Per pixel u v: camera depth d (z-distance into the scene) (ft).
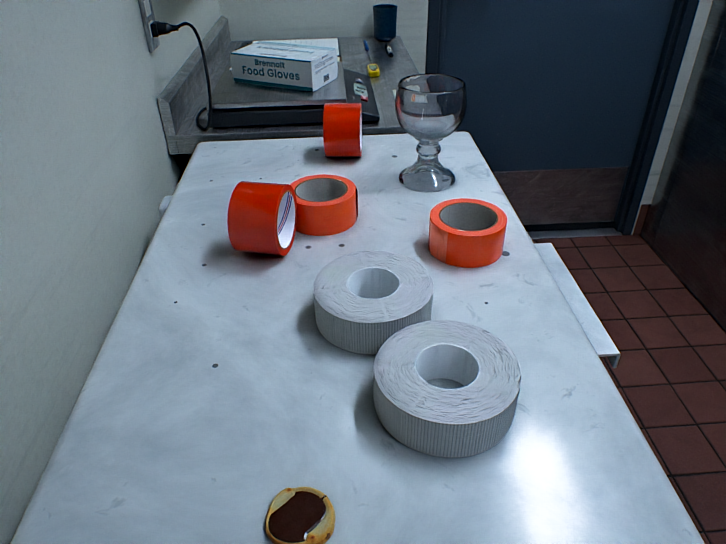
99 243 2.707
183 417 1.796
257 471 1.627
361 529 1.475
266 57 3.976
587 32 6.520
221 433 1.742
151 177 3.519
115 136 2.965
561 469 1.613
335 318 1.973
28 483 1.994
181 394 1.878
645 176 7.447
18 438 1.950
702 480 4.717
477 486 1.574
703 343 6.109
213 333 2.131
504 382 1.686
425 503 1.534
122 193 3.029
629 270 7.273
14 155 2.012
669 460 4.893
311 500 1.521
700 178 6.588
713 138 6.316
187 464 1.650
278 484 1.590
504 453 1.663
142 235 3.310
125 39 3.167
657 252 7.586
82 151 2.566
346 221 2.714
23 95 2.087
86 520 1.505
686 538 1.433
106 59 2.885
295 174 3.272
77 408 1.836
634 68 6.799
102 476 1.618
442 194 3.034
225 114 3.833
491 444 1.671
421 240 2.652
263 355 2.027
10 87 2.002
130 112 3.201
